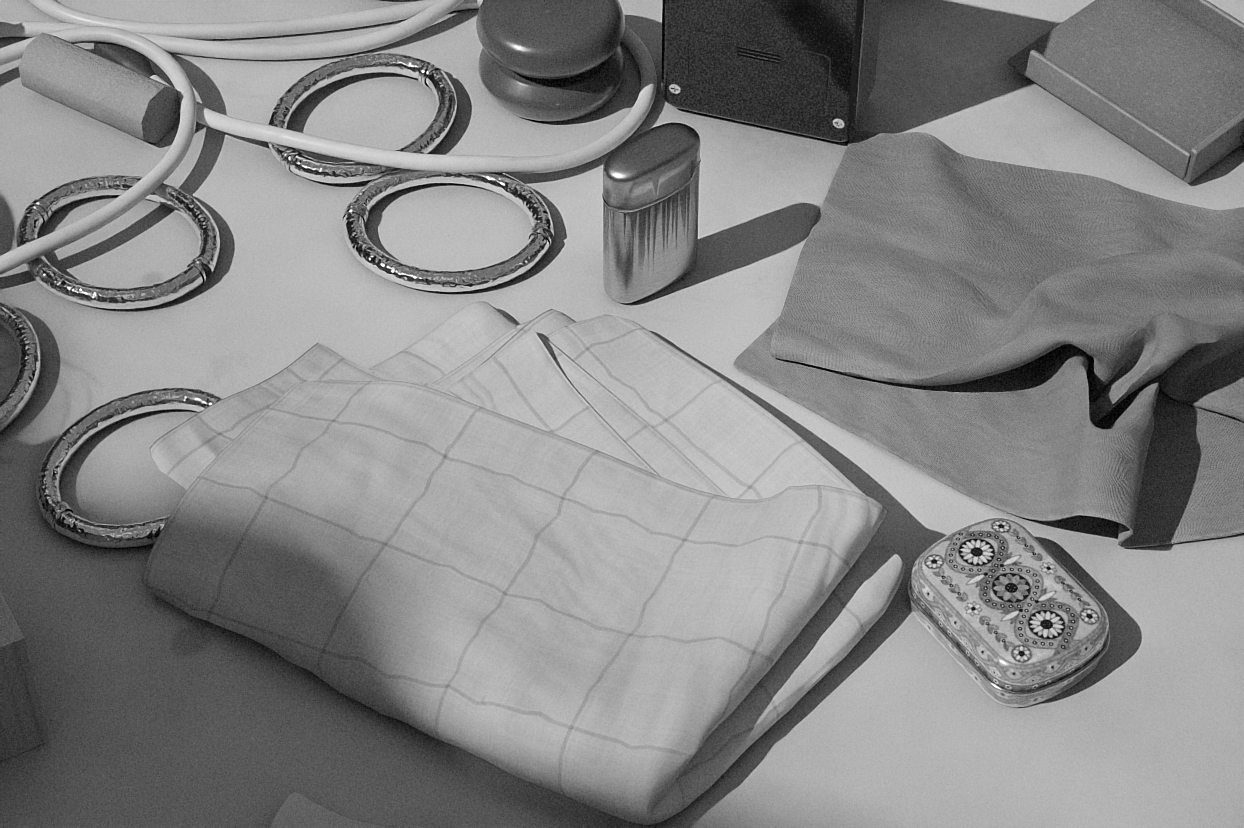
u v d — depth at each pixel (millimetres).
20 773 828
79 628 866
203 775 828
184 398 923
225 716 843
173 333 953
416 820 817
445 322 948
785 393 932
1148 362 902
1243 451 914
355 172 997
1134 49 1045
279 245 983
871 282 959
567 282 970
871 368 930
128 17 1068
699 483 888
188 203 986
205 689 850
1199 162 996
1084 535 891
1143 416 884
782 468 880
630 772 799
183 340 951
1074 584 852
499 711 819
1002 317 949
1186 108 1024
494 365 918
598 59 1008
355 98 1036
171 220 991
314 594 852
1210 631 865
